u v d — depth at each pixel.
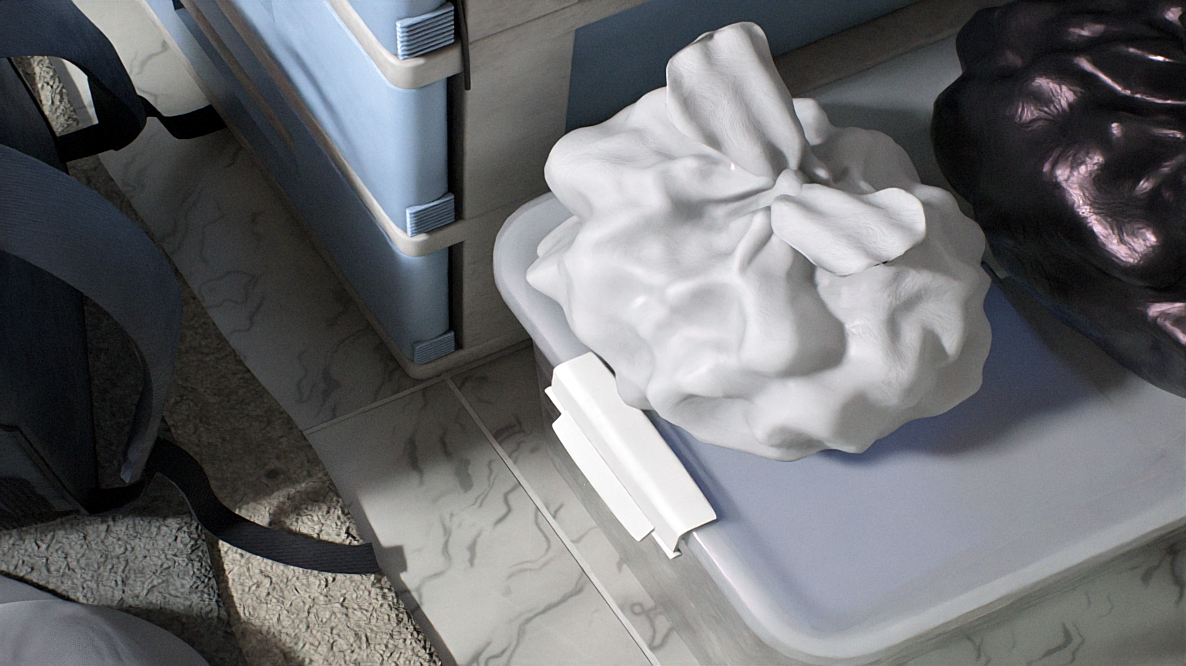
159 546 1.457
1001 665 1.461
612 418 1.162
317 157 1.349
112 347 1.507
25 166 1.145
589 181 1.111
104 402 1.493
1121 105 1.101
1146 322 1.114
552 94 1.172
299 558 1.450
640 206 1.095
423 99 1.114
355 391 1.517
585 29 1.166
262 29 1.281
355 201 1.325
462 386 1.521
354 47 1.116
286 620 1.447
